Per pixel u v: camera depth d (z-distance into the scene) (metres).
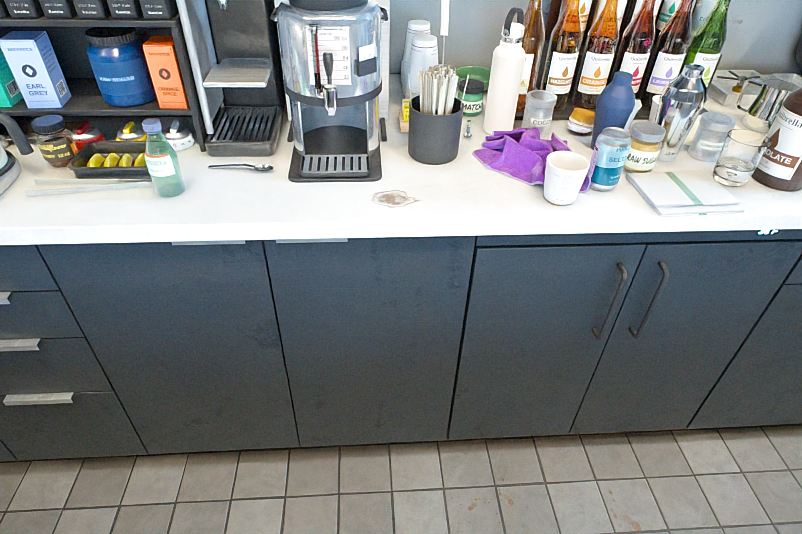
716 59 1.318
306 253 1.072
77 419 1.378
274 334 1.220
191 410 1.386
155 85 1.093
